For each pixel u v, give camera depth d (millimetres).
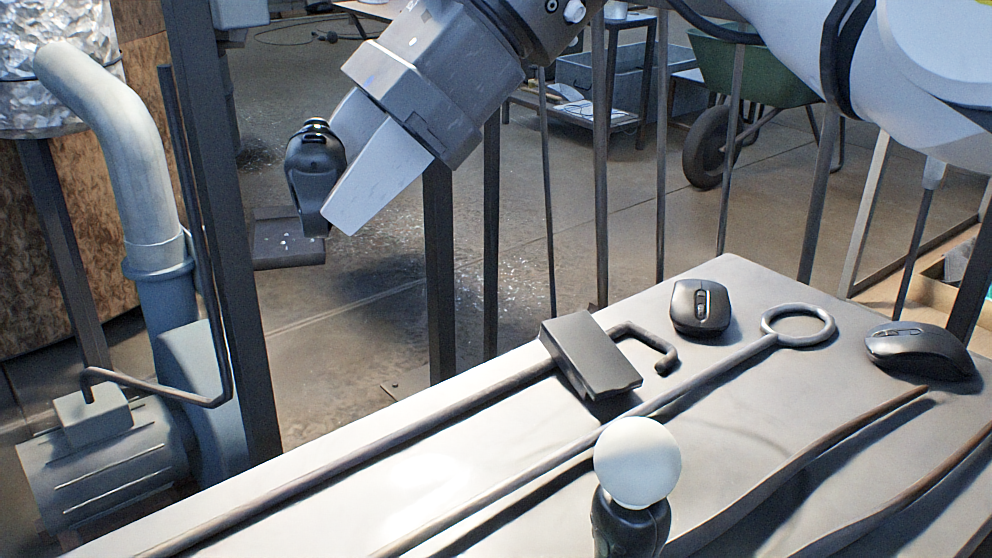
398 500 612
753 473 643
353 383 1973
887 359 770
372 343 2140
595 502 414
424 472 640
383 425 694
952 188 3238
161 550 551
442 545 572
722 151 3094
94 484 1239
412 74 358
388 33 419
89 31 1438
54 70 1333
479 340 2159
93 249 1923
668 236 2785
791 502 614
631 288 2436
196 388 1261
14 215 1755
